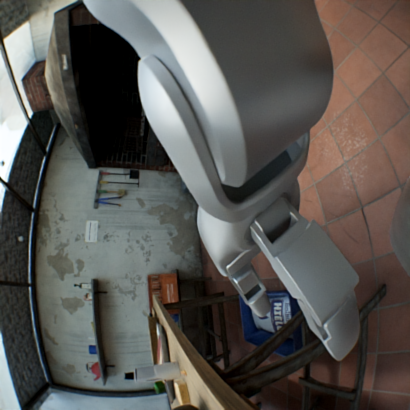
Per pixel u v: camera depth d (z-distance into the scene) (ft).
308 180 2.489
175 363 1.164
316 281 0.178
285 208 0.256
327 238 0.196
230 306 4.784
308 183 2.490
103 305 5.068
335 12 1.190
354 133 1.615
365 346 0.847
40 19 1.651
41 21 1.744
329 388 0.956
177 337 1.235
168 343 1.684
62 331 3.927
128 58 4.677
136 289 5.808
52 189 5.498
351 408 0.567
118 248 6.064
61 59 2.293
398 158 1.009
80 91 3.595
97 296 4.991
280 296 2.931
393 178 1.110
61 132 6.405
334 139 1.956
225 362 3.494
